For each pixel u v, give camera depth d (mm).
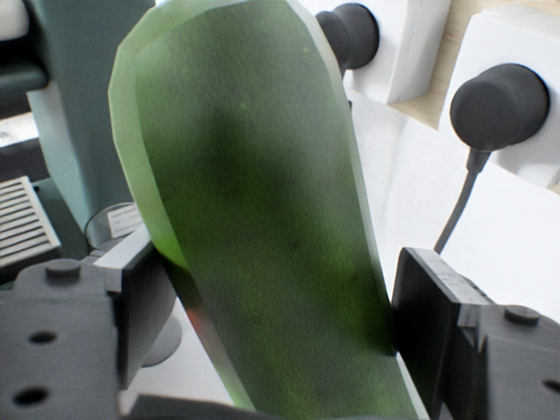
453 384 78
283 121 75
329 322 90
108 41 340
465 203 271
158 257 96
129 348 81
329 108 80
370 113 406
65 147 400
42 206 526
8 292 73
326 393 95
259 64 72
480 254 370
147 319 92
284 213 79
